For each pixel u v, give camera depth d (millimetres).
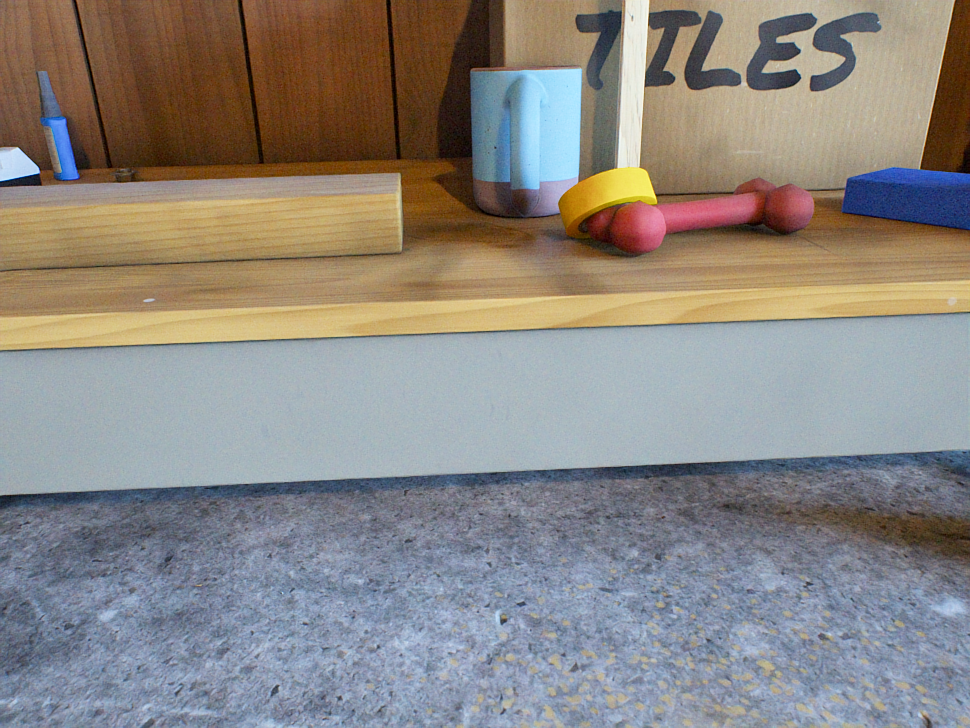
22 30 822
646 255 439
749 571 528
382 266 430
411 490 637
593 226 446
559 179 533
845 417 411
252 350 378
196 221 437
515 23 563
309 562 549
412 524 590
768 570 528
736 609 492
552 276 402
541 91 495
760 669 444
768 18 568
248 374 383
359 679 444
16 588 529
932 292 379
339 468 408
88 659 464
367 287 391
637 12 524
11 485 401
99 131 868
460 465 411
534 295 371
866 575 521
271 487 647
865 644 461
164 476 404
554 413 401
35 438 391
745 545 555
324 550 562
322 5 828
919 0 567
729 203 461
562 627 480
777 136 603
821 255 430
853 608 490
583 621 485
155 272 430
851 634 469
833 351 395
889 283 377
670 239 475
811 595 503
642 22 529
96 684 445
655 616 487
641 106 554
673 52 575
